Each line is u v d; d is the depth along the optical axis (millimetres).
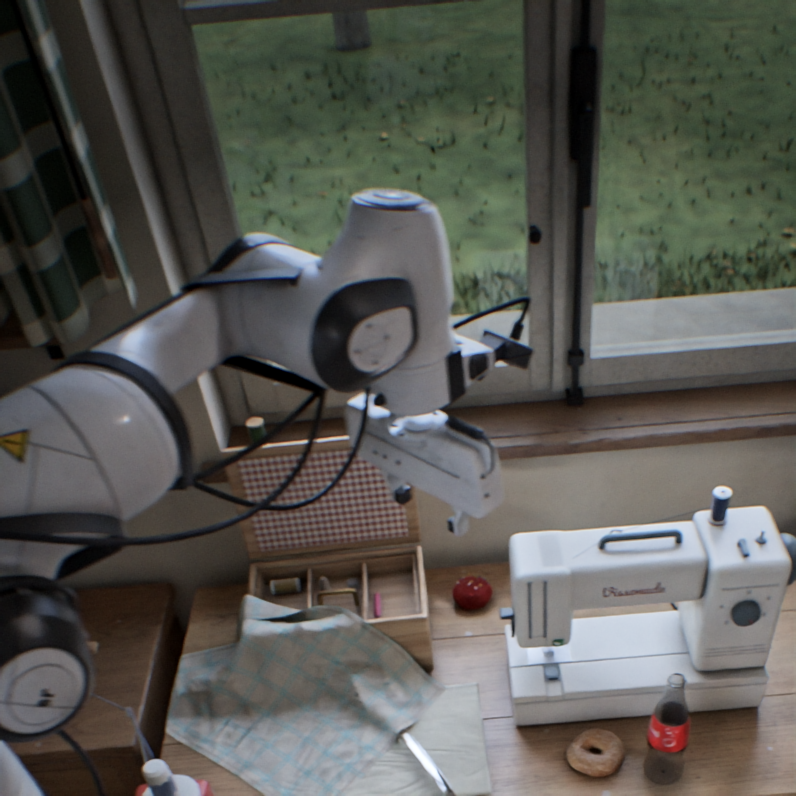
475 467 879
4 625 604
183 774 1437
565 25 1199
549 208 1380
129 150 1212
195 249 1402
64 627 634
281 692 1514
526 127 1302
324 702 1511
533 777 1395
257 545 1553
